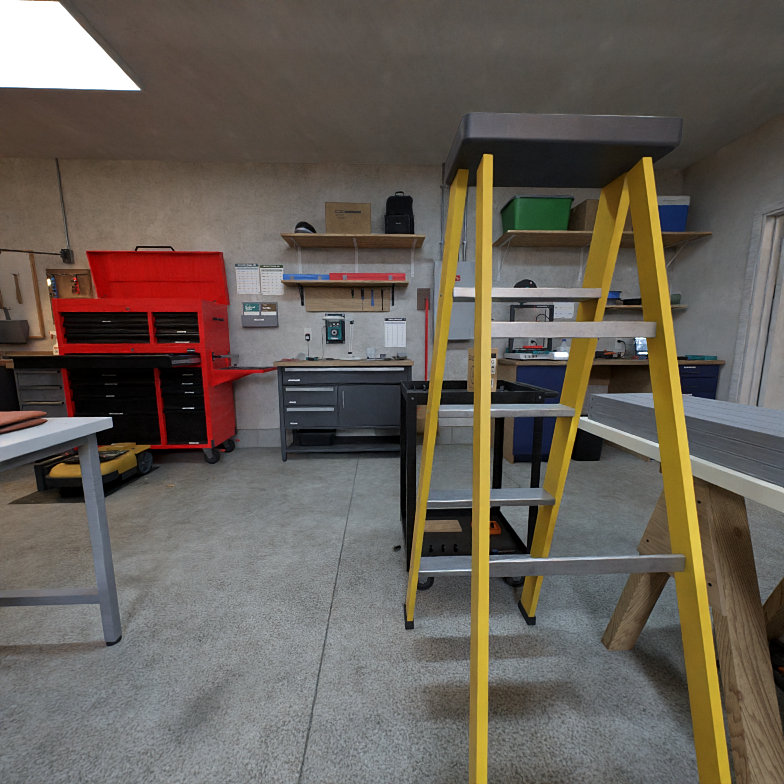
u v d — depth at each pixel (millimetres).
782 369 2715
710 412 854
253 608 1349
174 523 1998
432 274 3309
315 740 898
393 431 3518
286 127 2614
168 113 2453
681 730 918
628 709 972
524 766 841
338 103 2357
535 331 577
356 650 1162
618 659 1126
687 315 3244
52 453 965
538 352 2919
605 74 2111
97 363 2394
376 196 3188
